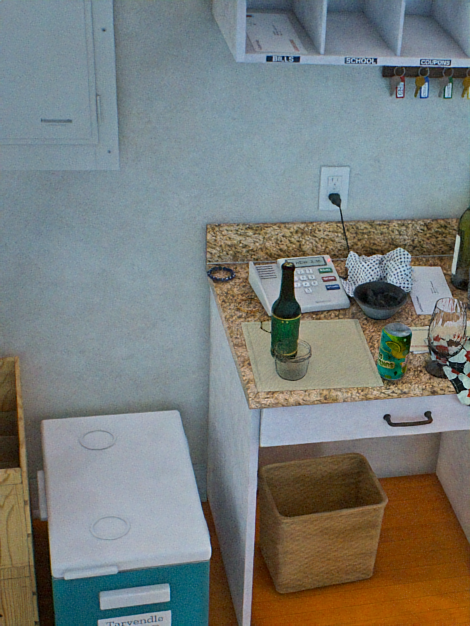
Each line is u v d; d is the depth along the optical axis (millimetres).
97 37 2563
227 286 2947
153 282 3035
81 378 3129
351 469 3301
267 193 2992
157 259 3003
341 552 3167
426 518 3513
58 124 2635
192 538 2788
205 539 2792
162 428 3114
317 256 3001
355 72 2884
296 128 2919
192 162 2887
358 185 3057
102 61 2594
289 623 3101
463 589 3287
